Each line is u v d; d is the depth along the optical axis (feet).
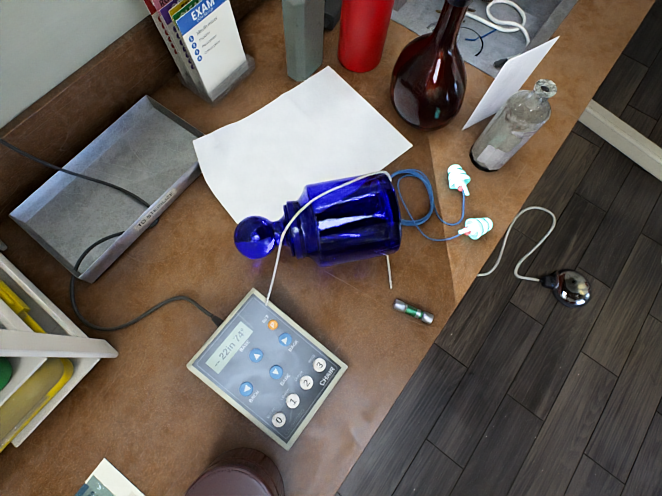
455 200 1.758
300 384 1.407
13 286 1.467
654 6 6.345
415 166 1.818
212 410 1.434
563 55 2.077
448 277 1.630
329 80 1.987
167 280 1.604
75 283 1.593
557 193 5.089
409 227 1.707
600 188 5.127
